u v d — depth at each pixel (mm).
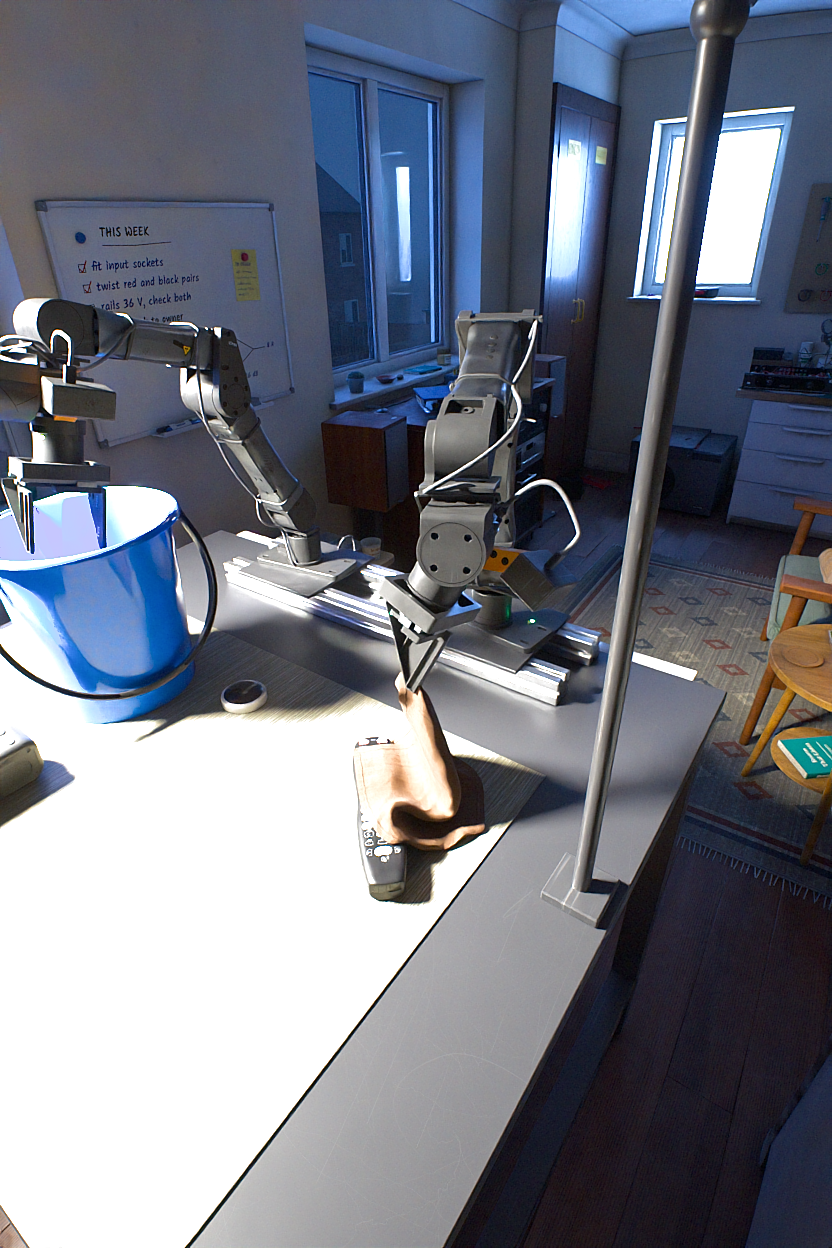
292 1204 442
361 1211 438
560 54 2933
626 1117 1225
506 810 744
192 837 726
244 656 1043
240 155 1924
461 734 864
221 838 724
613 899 641
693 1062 1303
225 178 1904
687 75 3346
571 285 3646
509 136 3095
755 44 3137
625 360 4167
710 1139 1187
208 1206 441
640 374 4153
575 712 894
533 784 778
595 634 989
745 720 2200
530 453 3155
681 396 4071
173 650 924
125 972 591
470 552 544
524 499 3481
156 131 1697
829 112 3098
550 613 1037
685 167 336
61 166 1532
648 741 838
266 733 877
